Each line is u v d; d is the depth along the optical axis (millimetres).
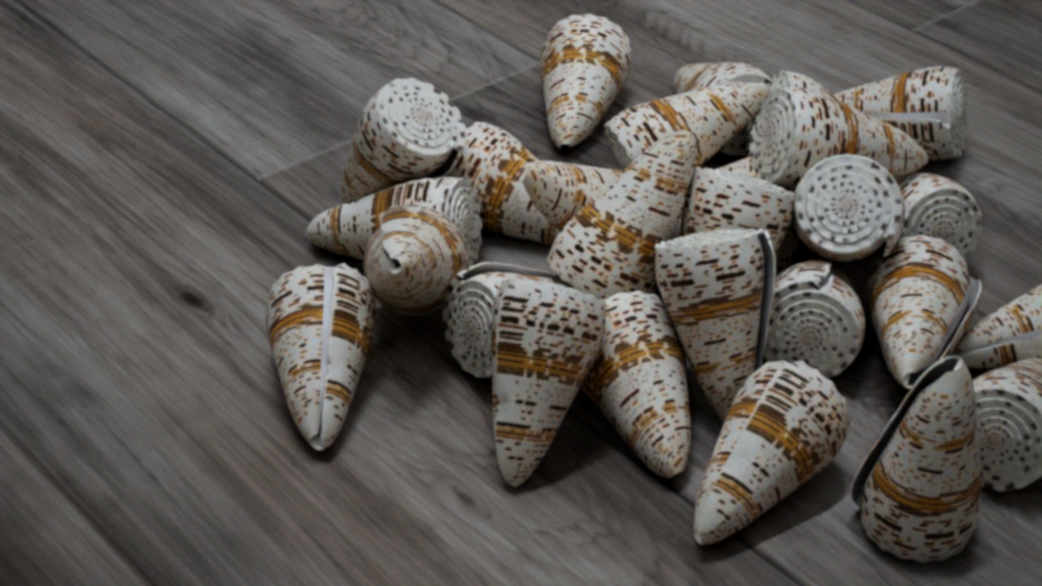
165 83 896
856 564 627
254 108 876
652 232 694
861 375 711
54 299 750
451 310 705
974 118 871
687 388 676
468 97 885
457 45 928
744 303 662
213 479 661
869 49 926
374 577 621
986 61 917
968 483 611
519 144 782
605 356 671
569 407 695
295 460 670
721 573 623
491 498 654
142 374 710
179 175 827
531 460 652
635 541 636
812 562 628
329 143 850
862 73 906
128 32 939
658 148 696
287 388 677
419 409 694
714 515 623
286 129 860
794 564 627
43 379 707
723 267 656
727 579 621
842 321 687
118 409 693
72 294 753
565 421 688
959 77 824
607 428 685
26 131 858
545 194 719
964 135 832
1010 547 634
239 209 805
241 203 809
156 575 621
